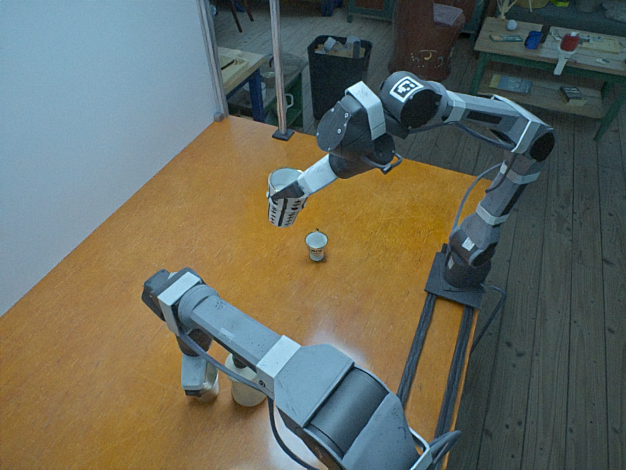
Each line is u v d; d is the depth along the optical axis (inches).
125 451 29.27
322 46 104.89
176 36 47.06
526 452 55.81
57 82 35.49
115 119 42.62
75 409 31.36
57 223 39.88
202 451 29.21
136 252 42.25
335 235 43.39
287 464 28.56
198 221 45.18
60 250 41.16
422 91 19.26
